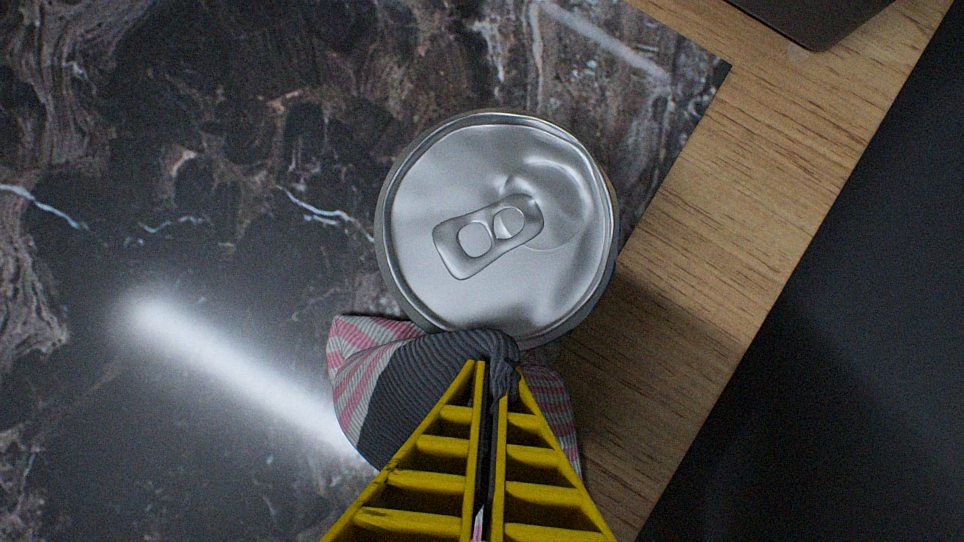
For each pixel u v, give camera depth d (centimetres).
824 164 29.6
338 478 28.6
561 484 12.8
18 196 29.0
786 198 29.5
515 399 14.5
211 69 29.2
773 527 35.5
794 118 29.6
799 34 28.0
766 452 40.6
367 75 29.3
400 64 29.3
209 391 28.7
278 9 29.4
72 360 28.7
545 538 11.3
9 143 29.0
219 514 28.5
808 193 29.5
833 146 29.6
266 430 28.7
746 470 41.6
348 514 11.1
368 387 20.0
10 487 28.5
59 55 29.2
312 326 28.9
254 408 28.7
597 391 29.1
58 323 28.8
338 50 29.3
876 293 39.2
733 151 29.5
